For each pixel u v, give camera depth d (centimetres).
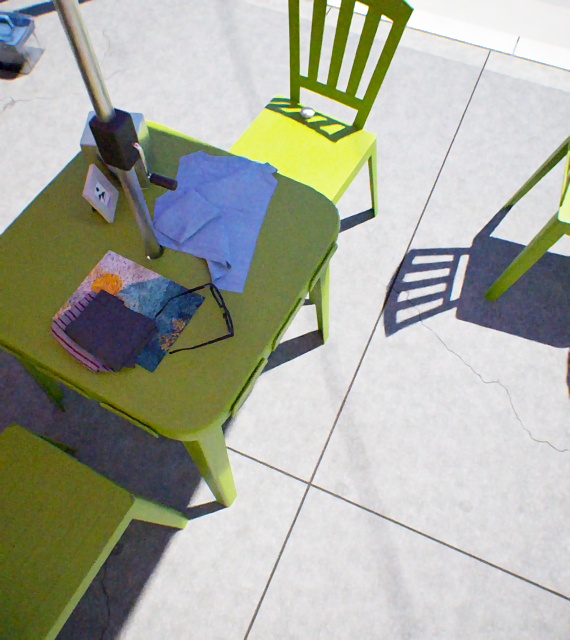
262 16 280.0
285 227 134.4
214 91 256.3
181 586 163.9
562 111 249.6
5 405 189.0
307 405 188.6
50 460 136.4
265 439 183.4
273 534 170.2
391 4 154.7
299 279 127.8
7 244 132.6
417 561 166.6
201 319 123.3
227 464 149.0
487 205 226.2
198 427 112.4
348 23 165.4
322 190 173.9
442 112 249.7
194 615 160.5
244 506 173.9
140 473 178.6
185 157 143.2
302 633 158.3
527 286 209.1
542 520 171.7
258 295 126.0
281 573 165.3
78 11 78.7
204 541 169.4
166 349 119.7
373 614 160.4
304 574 165.2
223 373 117.6
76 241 132.8
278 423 185.8
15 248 132.0
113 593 163.1
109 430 185.0
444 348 197.8
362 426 185.2
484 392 190.4
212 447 130.4
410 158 237.6
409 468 179.0
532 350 197.3
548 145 240.6
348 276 211.4
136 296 125.6
